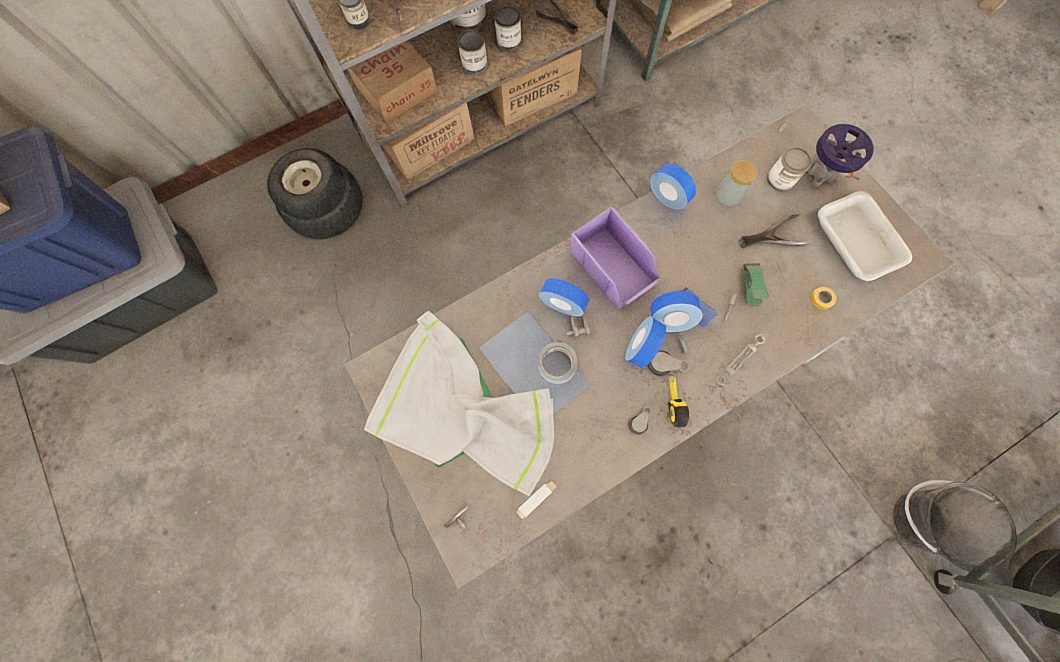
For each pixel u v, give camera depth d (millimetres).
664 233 1506
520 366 1389
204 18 1973
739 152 1586
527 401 1353
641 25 2656
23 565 2034
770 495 2078
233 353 2283
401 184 2392
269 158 2583
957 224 2429
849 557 2007
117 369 2267
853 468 2106
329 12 1695
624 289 1451
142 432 2184
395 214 2480
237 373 2255
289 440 2167
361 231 2455
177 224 2342
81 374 2263
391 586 1996
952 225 2427
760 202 1533
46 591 2005
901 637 1923
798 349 1398
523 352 1400
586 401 1363
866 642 1920
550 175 2534
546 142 2592
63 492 2115
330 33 1668
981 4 2801
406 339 1419
